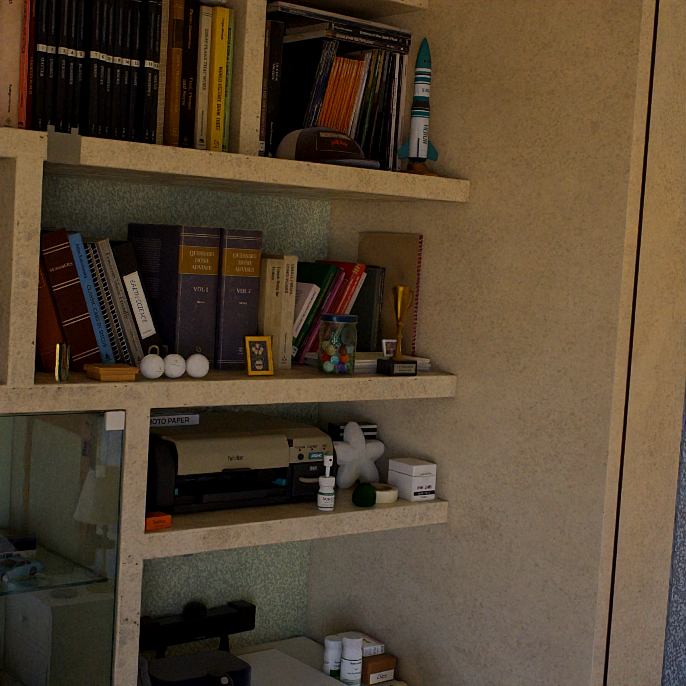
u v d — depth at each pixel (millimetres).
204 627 2643
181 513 2255
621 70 2170
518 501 2364
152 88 2192
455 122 2503
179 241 2253
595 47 2216
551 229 2298
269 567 2822
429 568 2563
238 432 2354
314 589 2877
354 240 2761
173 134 2224
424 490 2502
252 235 2323
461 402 2488
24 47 2053
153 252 2327
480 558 2445
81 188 2445
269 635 2841
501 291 2400
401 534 2633
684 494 2340
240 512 2293
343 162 2326
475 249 2457
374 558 2704
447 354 2521
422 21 2583
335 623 2813
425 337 2574
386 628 2672
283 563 2846
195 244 2258
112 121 2166
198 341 2281
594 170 2218
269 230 2733
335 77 2509
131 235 2395
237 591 2773
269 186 2292
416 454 2595
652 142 2185
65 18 2082
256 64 2317
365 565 2729
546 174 2308
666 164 2215
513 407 2374
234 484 2368
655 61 2169
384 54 2572
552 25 2297
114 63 2158
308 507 2373
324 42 2480
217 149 2288
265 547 2810
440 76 2539
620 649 2266
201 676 2317
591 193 2223
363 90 2553
